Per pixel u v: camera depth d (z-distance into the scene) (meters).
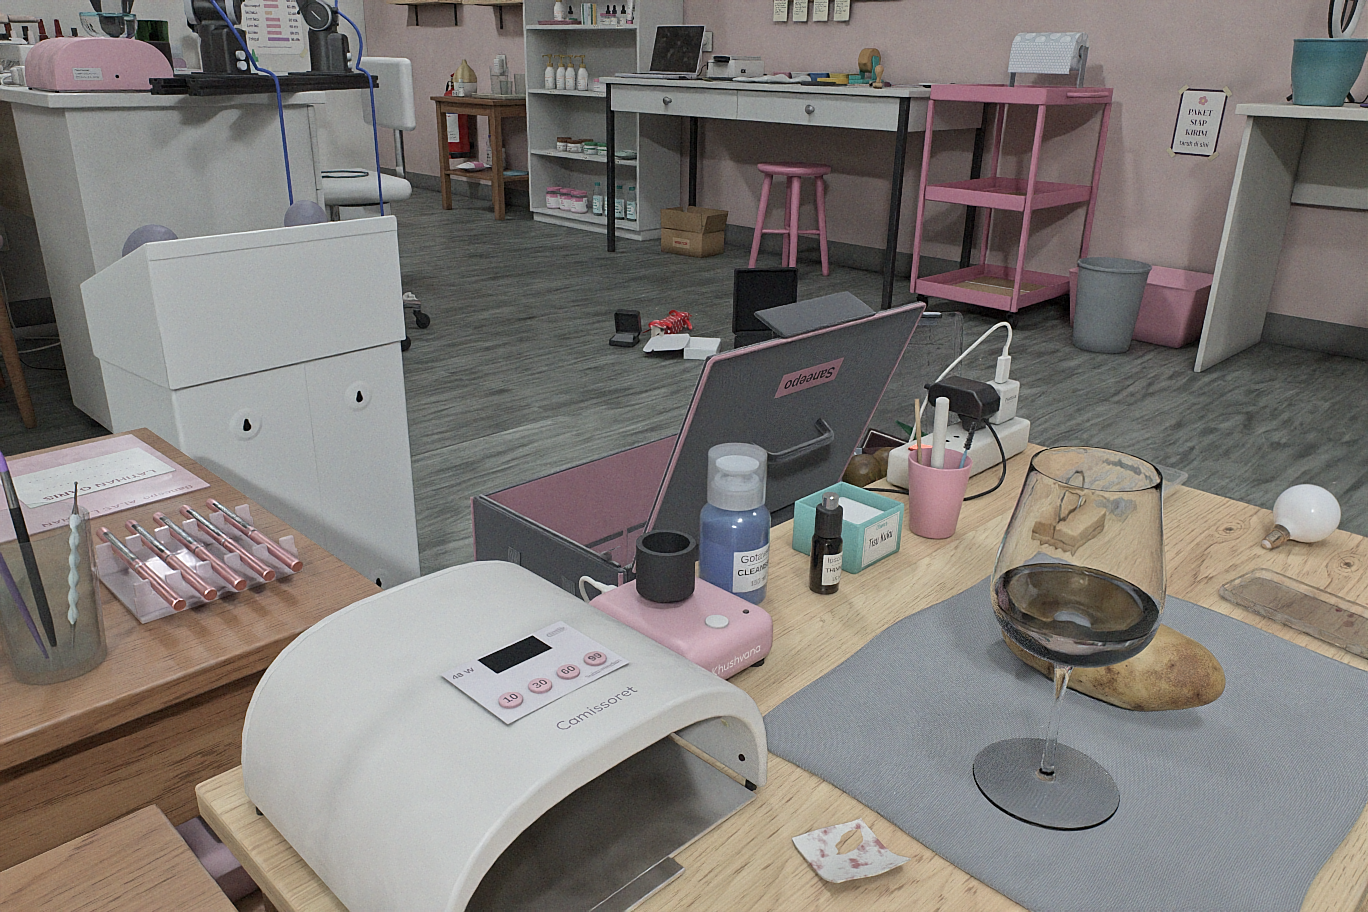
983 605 0.796
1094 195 3.644
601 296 3.877
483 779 0.459
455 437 2.422
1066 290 3.729
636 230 5.053
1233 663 0.729
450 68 6.272
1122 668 0.648
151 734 0.718
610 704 0.502
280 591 0.803
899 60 4.126
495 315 3.561
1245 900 0.519
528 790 0.450
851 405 1.406
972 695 0.685
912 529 0.924
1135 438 2.511
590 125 5.493
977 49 3.885
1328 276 3.255
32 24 3.021
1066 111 3.707
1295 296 3.335
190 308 1.246
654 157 4.983
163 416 1.296
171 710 0.724
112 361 1.347
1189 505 0.997
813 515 0.862
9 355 2.351
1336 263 3.231
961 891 0.526
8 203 2.952
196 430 1.295
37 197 2.218
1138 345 3.354
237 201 2.217
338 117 3.748
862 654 0.728
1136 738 0.646
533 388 2.790
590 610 0.606
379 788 0.480
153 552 0.812
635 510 1.724
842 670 0.709
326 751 0.510
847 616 0.784
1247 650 0.744
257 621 0.760
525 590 0.613
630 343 3.197
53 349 3.053
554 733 0.480
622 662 0.536
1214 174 3.415
